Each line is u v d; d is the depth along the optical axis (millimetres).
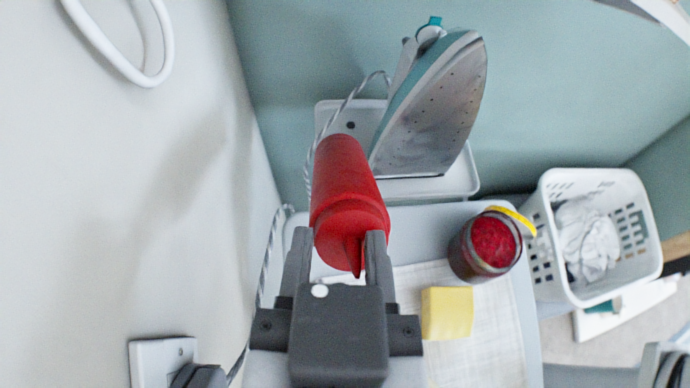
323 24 390
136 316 142
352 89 532
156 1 123
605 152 825
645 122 633
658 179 747
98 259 115
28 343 60
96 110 114
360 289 108
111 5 110
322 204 195
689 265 760
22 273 65
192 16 228
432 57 271
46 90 77
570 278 850
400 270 406
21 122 66
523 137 725
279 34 398
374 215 185
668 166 693
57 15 72
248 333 405
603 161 895
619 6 191
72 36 86
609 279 877
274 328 116
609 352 1195
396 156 388
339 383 87
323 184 220
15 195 65
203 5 251
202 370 171
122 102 138
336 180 214
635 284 654
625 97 534
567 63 457
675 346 255
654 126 649
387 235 191
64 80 87
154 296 167
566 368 594
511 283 409
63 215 93
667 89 473
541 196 731
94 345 100
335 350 89
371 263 159
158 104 183
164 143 196
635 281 663
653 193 777
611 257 781
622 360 1176
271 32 392
